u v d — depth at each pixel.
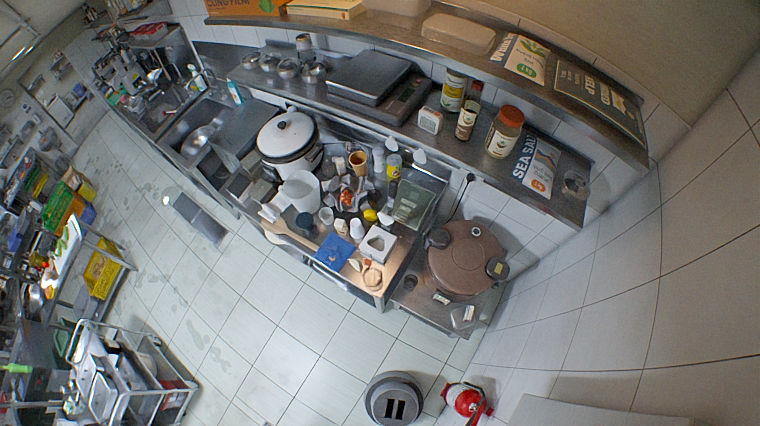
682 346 0.309
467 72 0.576
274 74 1.060
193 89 1.889
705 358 0.232
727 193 0.293
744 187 0.238
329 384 1.778
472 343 1.912
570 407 0.439
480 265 1.338
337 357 1.866
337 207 1.354
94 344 0.952
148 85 1.990
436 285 1.418
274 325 1.945
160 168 2.583
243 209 1.397
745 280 0.198
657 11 0.314
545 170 0.800
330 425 1.641
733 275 0.233
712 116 0.359
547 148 0.842
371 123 0.925
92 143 2.942
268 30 1.108
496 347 1.529
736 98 0.254
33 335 0.943
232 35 1.236
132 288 1.971
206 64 1.642
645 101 0.538
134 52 2.072
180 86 1.939
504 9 0.604
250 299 2.020
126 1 0.899
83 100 3.822
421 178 1.479
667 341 0.363
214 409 1.604
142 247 2.163
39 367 0.807
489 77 0.555
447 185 1.521
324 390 1.757
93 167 2.681
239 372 1.766
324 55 1.008
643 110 0.565
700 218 0.382
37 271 1.676
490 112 0.957
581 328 0.783
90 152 2.843
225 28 1.198
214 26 1.211
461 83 0.808
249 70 1.086
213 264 2.127
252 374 1.770
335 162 1.416
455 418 1.383
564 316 0.953
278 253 2.187
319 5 0.642
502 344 1.464
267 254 2.181
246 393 1.699
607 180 0.869
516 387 0.987
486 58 0.574
